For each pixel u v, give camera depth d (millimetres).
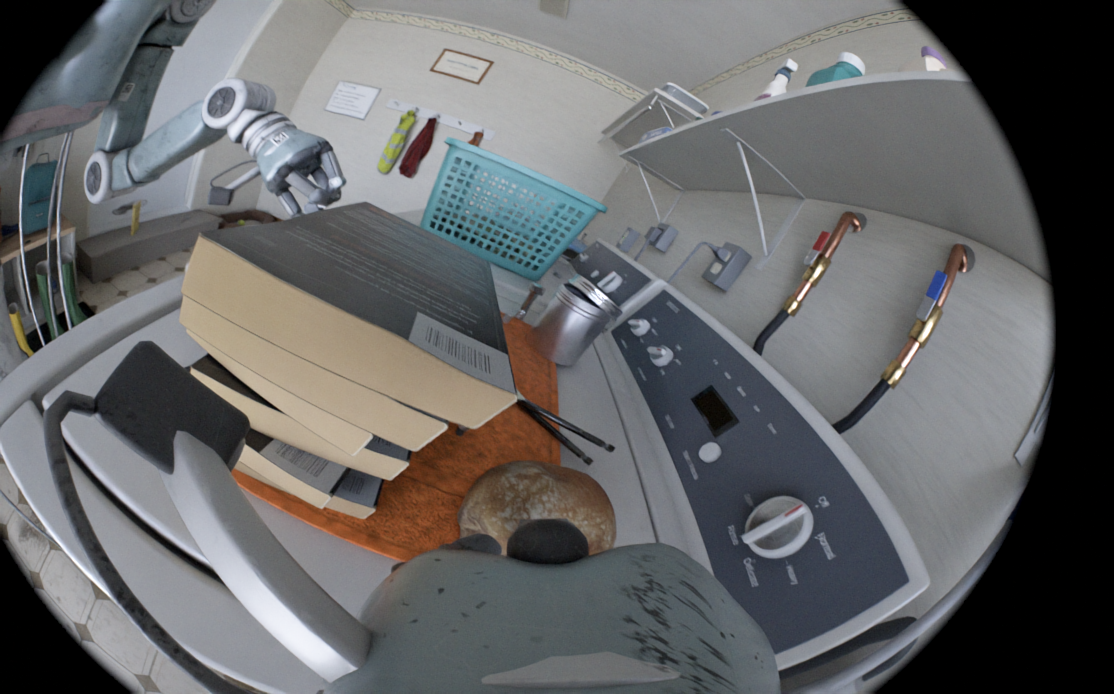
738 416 296
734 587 160
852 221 327
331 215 151
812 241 435
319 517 141
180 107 979
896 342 230
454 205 704
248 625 68
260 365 97
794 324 433
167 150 201
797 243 474
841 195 344
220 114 192
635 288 709
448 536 167
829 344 349
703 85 1231
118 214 1016
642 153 903
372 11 1474
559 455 279
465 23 1588
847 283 340
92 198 184
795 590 116
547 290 791
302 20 1157
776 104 261
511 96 1933
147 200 1218
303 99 1915
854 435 250
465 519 166
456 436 249
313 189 266
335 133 2098
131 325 162
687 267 851
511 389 102
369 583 123
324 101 1941
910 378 194
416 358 92
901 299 232
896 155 147
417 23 1579
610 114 1944
